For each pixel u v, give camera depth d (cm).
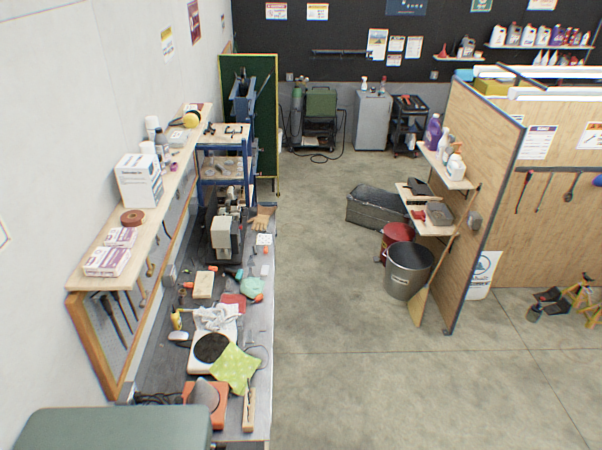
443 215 342.1
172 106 260.2
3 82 102.3
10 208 104.7
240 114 374.0
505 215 342.2
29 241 112.5
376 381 305.8
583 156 311.9
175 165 202.8
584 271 383.4
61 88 129.2
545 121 294.2
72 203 135.7
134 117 193.1
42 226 118.6
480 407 289.6
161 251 227.2
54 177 125.0
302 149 660.1
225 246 273.6
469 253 306.1
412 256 392.0
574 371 315.9
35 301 115.1
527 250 365.8
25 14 111.3
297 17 576.1
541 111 289.7
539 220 346.5
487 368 316.9
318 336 340.6
